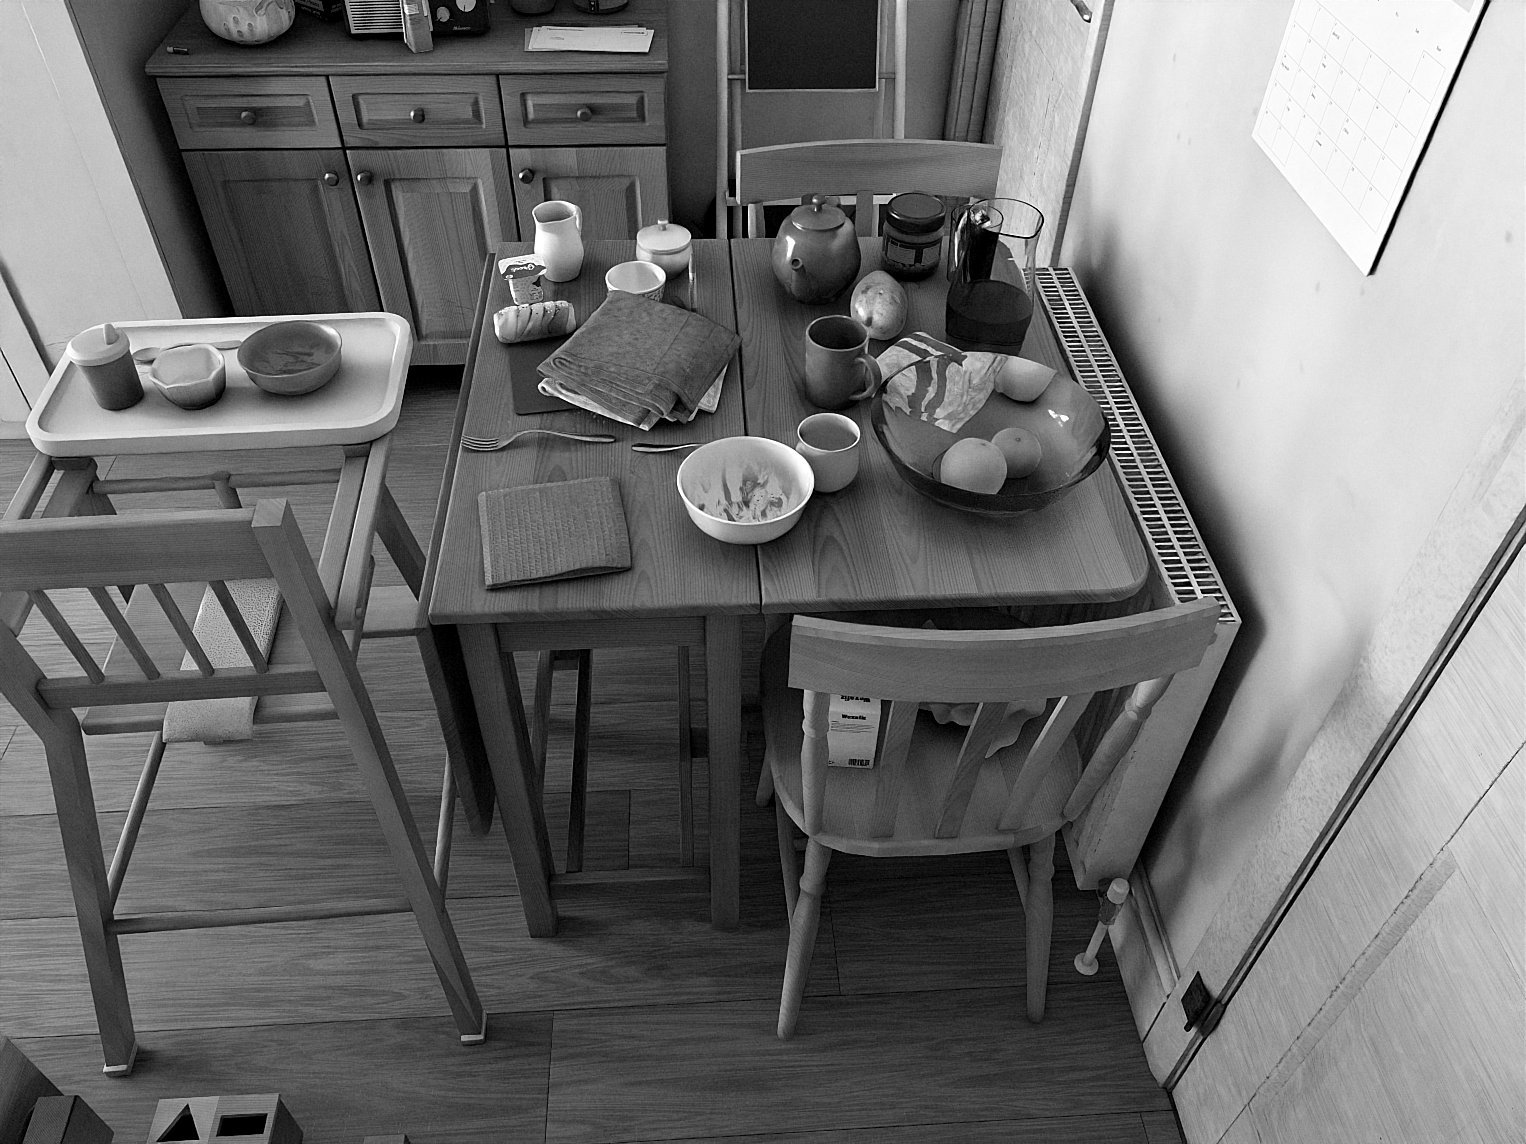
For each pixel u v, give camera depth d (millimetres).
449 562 1332
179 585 1592
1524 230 909
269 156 2319
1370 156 1097
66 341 2451
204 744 2070
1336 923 1214
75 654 1295
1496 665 959
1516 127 914
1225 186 1405
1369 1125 1173
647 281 1708
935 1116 1641
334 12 2337
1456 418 996
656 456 1473
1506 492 919
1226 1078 1484
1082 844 1700
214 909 1846
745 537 1306
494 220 2443
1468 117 969
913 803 1471
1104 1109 1652
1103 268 1821
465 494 1415
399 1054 1689
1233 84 1376
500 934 1824
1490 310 950
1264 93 1304
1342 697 1156
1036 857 1542
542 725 1868
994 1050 1709
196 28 2306
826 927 1842
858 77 2501
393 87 2241
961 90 2697
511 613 1283
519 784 1540
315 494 2546
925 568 1339
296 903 1855
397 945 1808
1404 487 1072
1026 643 1099
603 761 2060
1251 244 1345
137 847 1922
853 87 2508
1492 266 946
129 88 2214
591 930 1832
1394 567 1091
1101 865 1678
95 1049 1687
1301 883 1280
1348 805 1181
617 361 1507
